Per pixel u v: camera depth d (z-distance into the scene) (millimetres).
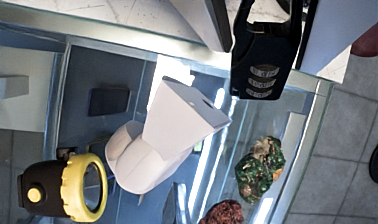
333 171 1401
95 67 655
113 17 222
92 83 662
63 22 224
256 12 237
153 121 171
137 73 672
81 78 655
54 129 667
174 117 162
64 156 207
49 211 186
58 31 225
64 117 669
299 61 74
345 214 1487
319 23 51
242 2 70
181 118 160
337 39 53
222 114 222
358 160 1414
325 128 1334
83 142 688
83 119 676
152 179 177
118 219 747
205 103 208
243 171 232
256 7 236
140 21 226
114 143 200
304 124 279
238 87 104
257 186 232
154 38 238
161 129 168
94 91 533
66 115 668
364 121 1365
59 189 186
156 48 240
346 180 1430
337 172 1407
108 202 732
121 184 182
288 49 81
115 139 202
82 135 684
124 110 670
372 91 1334
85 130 683
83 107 670
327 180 1408
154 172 175
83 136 685
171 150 168
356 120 1355
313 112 273
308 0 205
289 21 76
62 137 678
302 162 284
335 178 1414
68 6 215
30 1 209
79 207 179
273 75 92
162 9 226
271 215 298
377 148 1398
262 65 90
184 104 158
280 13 240
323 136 1343
